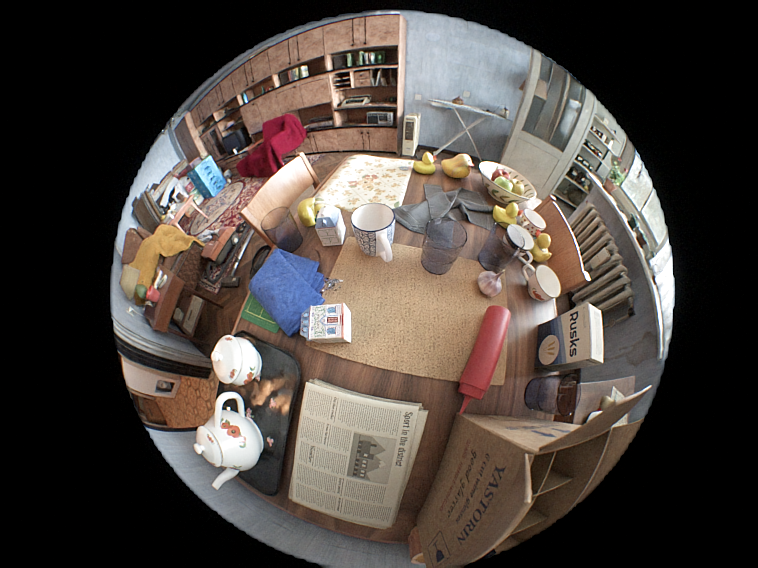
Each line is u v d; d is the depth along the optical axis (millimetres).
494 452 124
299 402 269
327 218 346
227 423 169
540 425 162
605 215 691
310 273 363
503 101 1144
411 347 317
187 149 1315
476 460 143
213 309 1108
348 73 1166
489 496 84
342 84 1316
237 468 130
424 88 1321
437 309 347
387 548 105
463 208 449
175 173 1346
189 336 770
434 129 1874
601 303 740
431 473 214
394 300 355
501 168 511
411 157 2055
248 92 1028
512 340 319
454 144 2010
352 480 193
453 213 466
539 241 366
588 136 804
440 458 227
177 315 810
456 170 514
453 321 337
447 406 271
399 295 359
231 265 1295
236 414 203
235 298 1158
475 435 176
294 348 313
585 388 226
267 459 203
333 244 413
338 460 210
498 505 65
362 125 1709
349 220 453
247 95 1062
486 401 271
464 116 1561
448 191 519
